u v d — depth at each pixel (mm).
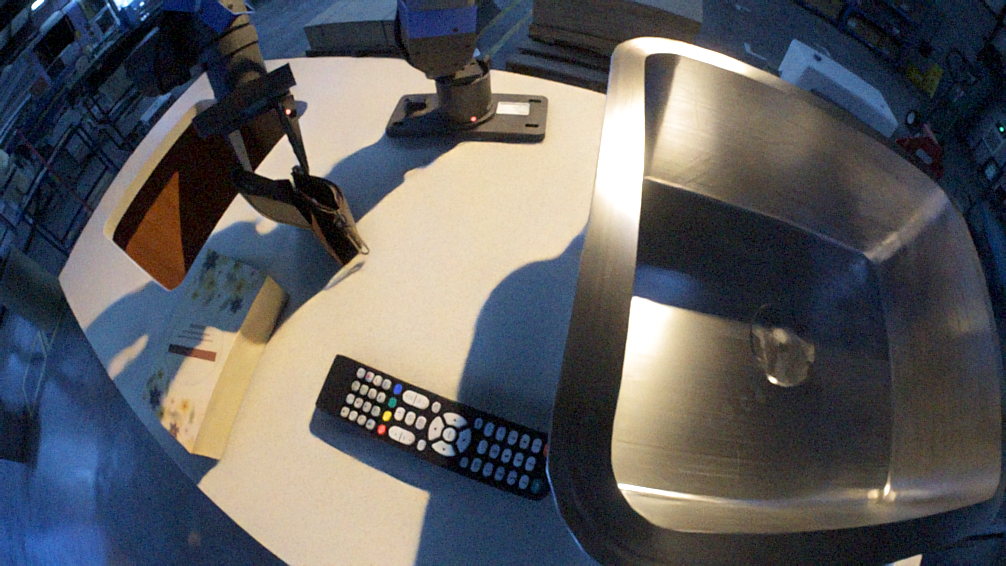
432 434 256
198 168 651
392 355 302
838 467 248
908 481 208
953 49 889
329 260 338
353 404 266
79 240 383
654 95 276
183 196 636
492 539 247
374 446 273
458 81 335
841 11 3143
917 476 198
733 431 270
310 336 308
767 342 297
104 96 2025
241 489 251
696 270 327
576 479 127
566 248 340
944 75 2512
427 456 252
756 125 268
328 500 254
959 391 173
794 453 258
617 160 184
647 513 155
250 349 288
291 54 2299
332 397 267
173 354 257
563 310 317
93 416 1138
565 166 380
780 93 231
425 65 308
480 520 252
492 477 246
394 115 405
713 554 112
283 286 328
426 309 318
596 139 397
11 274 830
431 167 381
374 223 354
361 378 274
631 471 262
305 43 2359
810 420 268
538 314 316
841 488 240
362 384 272
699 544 115
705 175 339
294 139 285
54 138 3251
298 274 333
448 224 351
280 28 2612
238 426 274
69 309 1412
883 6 2512
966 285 180
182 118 490
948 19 1662
